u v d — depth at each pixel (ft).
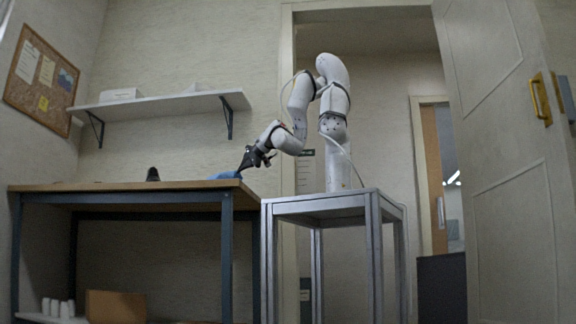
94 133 7.973
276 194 7.103
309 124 13.402
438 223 12.118
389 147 12.833
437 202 12.294
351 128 13.177
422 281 8.566
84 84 8.168
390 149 12.811
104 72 8.390
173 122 7.772
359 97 13.447
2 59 5.558
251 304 6.609
